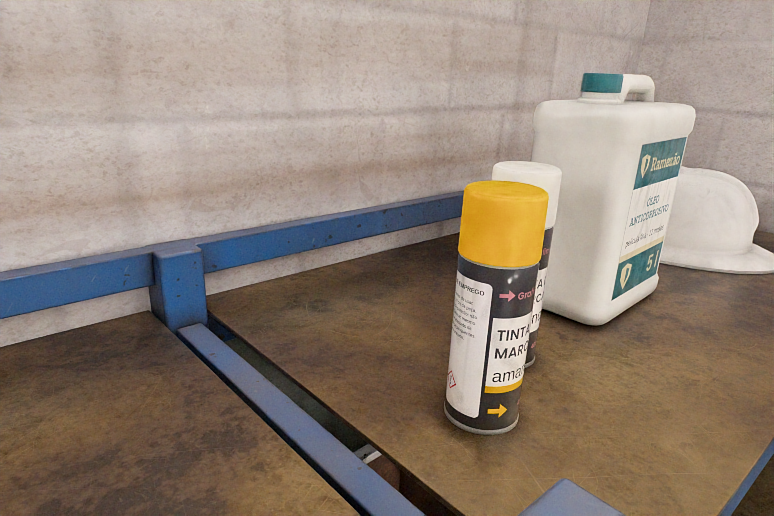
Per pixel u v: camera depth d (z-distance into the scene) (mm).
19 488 371
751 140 1141
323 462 420
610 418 472
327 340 584
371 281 749
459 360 436
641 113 555
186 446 417
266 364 787
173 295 603
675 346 603
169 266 591
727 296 748
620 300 651
